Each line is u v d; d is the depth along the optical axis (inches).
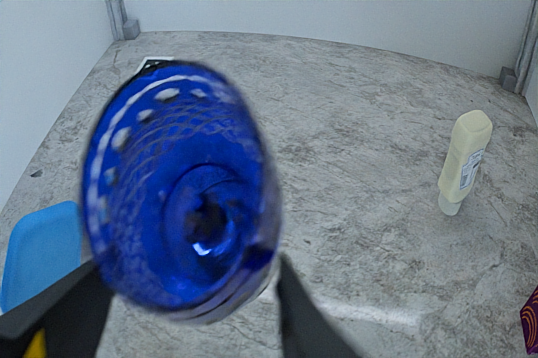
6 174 23.50
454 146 18.31
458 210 21.56
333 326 3.33
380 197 22.51
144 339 17.73
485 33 28.19
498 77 30.34
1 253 20.88
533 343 14.85
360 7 30.75
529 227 20.28
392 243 20.51
